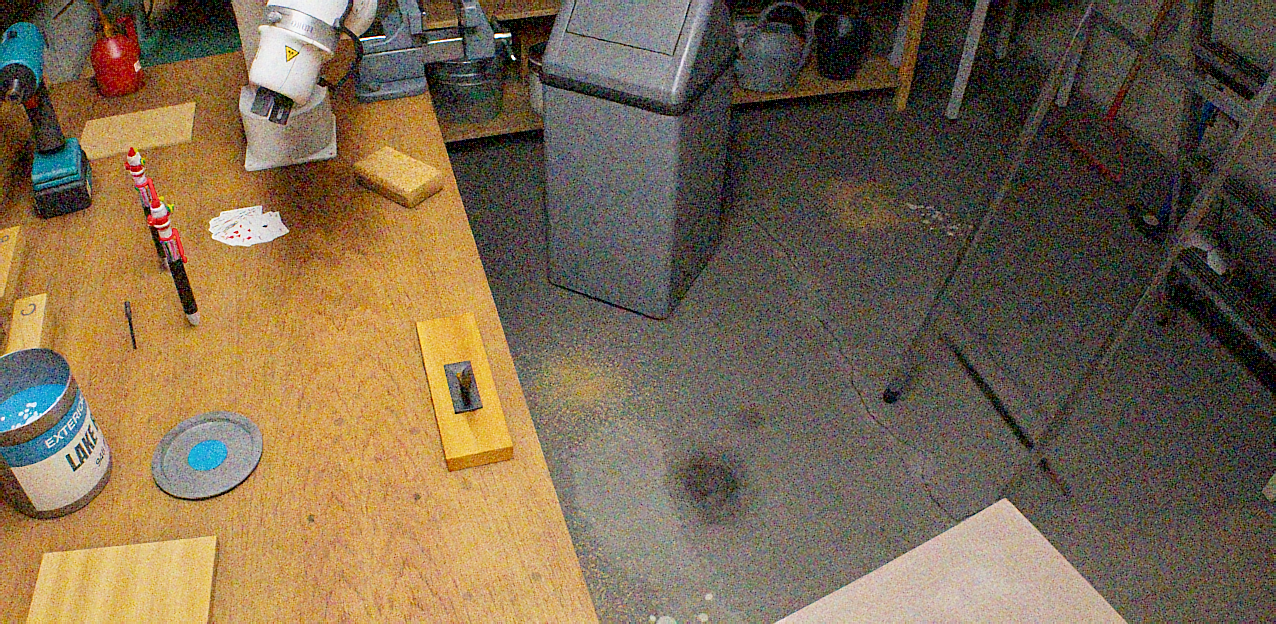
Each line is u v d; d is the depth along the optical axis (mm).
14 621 731
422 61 1430
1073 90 3529
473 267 1111
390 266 1109
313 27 842
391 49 1402
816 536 1920
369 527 827
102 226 1164
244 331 1018
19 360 812
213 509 834
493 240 2657
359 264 1111
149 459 875
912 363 2135
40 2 1521
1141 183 3020
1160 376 2301
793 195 2869
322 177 1254
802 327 2410
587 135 2145
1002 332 2415
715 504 1979
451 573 794
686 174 2175
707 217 2449
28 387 833
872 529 1935
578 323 2401
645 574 1844
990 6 3681
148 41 1687
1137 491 2013
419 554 808
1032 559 1224
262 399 941
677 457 2075
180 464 869
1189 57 1826
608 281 2397
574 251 2387
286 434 907
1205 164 1973
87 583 752
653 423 2149
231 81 1471
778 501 1988
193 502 839
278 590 773
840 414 2183
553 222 2359
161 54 1709
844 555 1885
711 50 2058
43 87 1116
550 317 2415
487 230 2693
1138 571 1849
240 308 1047
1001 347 2371
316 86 1294
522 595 780
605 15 2031
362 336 1016
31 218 1178
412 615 762
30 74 1030
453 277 1096
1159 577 1836
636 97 2016
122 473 860
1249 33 2698
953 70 3596
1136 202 2927
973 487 2022
